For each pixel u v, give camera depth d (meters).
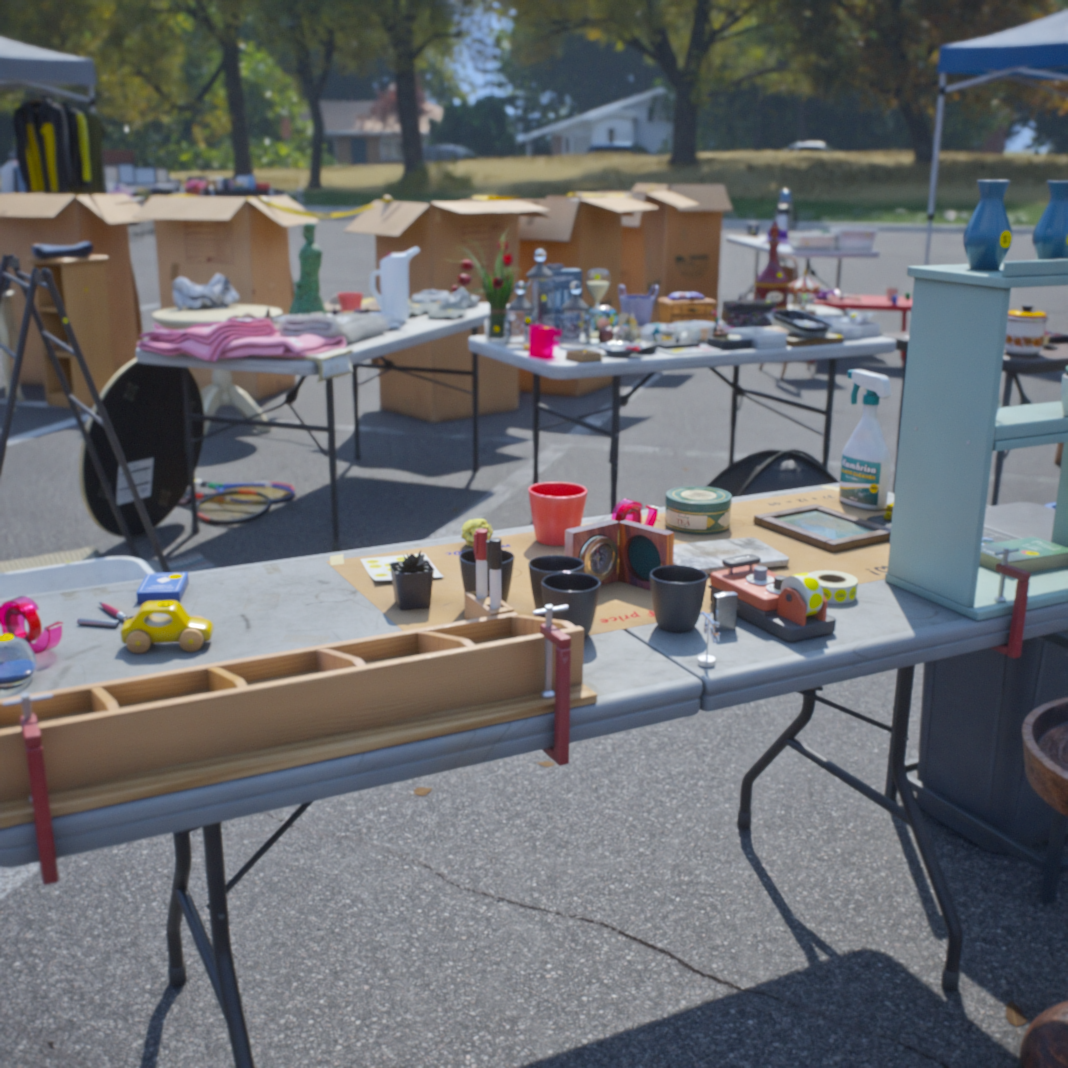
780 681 1.721
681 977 2.218
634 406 7.287
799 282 5.103
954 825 2.706
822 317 5.121
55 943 2.295
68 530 4.815
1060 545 2.193
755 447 6.284
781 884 2.506
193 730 1.390
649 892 2.476
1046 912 2.414
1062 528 2.184
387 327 4.902
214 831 1.652
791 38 35.579
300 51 37.741
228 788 1.381
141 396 4.551
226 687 1.483
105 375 7.167
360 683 1.470
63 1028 2.071
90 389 3.647
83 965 2.234
